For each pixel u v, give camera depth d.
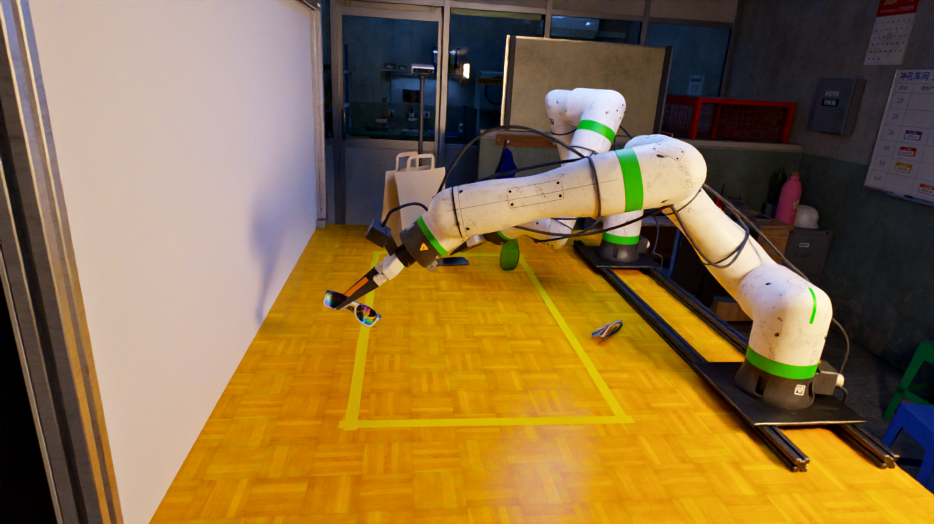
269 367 1.262
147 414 0.810
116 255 0.715
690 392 1.262
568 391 1.237
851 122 3.749
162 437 0.862
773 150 4.203
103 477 0.625
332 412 1.111
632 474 0.985
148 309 0.808
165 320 0.867
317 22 2.150
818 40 4.103
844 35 3.862
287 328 1.455
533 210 1.076
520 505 0.897
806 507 0.930
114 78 0.704
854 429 1.104
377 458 0.987
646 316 1.634
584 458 1.019
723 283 1.320
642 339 1.513
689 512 0.904
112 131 0.701
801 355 1.124
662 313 1.695
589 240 2.438
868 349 3.631
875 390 3.137
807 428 1.152
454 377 1.266
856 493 0.970
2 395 0.744
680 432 1.113
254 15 1.353
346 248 2.132
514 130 4.011
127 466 0.752
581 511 0.893
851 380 3.232
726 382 1.242
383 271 1.229
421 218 1.235
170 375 0.889
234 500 0.873
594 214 1.082
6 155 0.492
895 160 3.434
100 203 0.675
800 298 1.101
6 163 0.493
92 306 0.661
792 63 4.372
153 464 0.832
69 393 0.562
